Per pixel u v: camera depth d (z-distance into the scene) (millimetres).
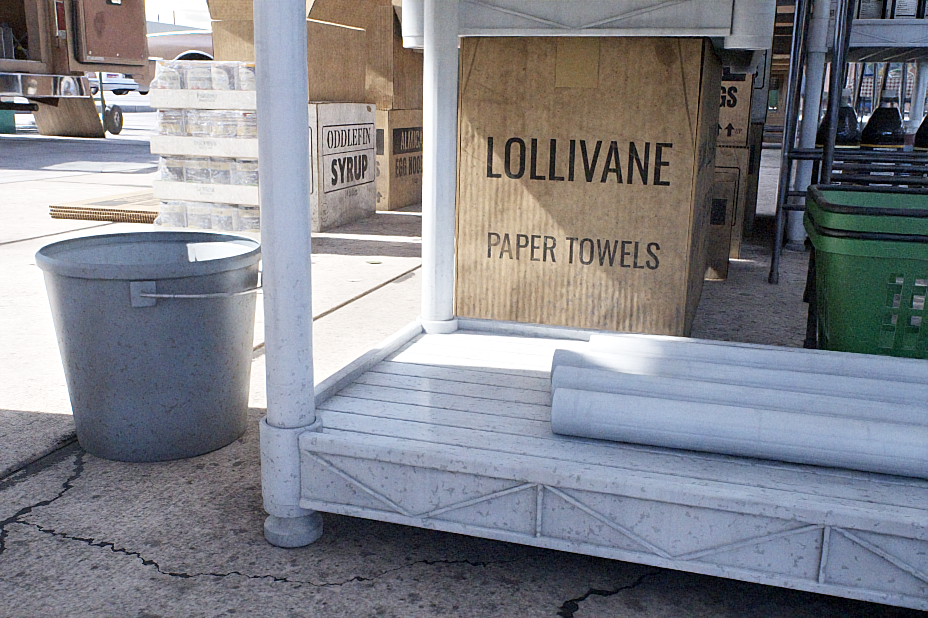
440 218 992
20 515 749
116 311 806
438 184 983
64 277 810
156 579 655
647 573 677
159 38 8897
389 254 2031
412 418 748
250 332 908
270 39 617
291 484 689
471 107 1047
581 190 1031
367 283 1710
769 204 3210
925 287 966
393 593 643
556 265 1060
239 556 690
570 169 1030
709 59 1078
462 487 647
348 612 618
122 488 804
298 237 654
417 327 1008
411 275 1792
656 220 1014
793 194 2055
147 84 9069
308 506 685
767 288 1737
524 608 627
